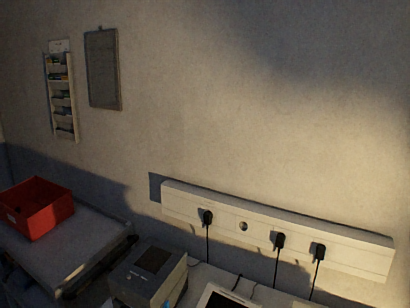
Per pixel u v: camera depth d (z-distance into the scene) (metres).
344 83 0.796
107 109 1.364
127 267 0.894
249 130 1.007
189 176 1.206
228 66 0.982
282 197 1.008
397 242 0.820
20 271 1.448
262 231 1.017
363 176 0.834
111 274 0.860
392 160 0.773
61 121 1.590
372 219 0.850
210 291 0.928
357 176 0.845
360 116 0.795
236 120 1.023
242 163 1.058
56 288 0.940
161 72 1.137
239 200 1.091
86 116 1.469
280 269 1.093
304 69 0.850
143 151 1.308
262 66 0.919
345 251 0.866
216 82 1.023
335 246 0.881
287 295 0.990
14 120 1.992
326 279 0.996
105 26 1.230
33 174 2.032
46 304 1.311
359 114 0.795
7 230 1.262
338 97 0.817
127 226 1.308
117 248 1.650
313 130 0.887
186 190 1.168
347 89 0.796
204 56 1.019
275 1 0.836
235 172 1.084
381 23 0.694
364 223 0.868
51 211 1.287
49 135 1.737
